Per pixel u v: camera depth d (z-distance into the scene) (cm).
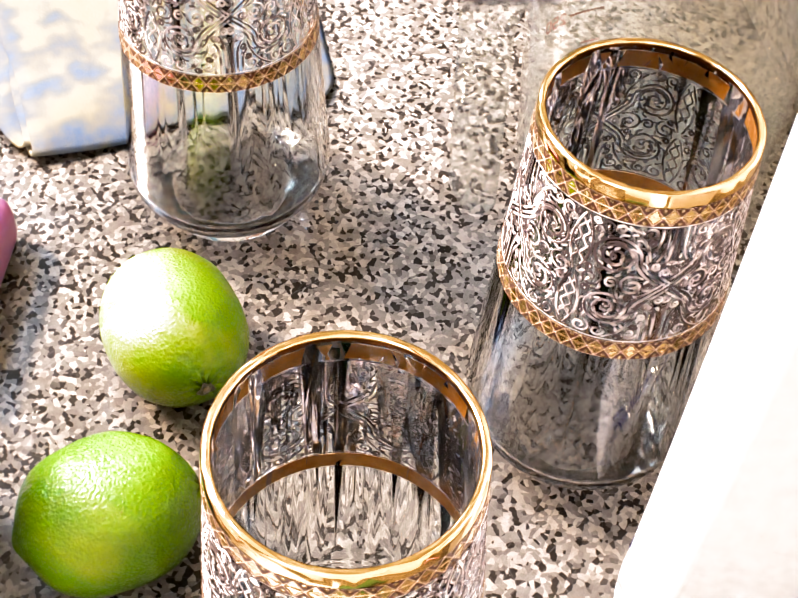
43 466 37.8
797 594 26.5
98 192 50.3
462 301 47.8
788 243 26.5
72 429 43.5
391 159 52.2
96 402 44.2
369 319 47.0
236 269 48.2
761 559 25.8
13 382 44.5
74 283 47.4
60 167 51.0
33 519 36.8
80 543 36.4
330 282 48.0
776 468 23.3
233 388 27.1
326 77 54.7
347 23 57.4
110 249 48.5
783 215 26.5
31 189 50.2
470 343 46.6
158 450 38.1
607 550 41.6
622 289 33.7
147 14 40.0
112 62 54.0
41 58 53.8
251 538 24.9
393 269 48.6
